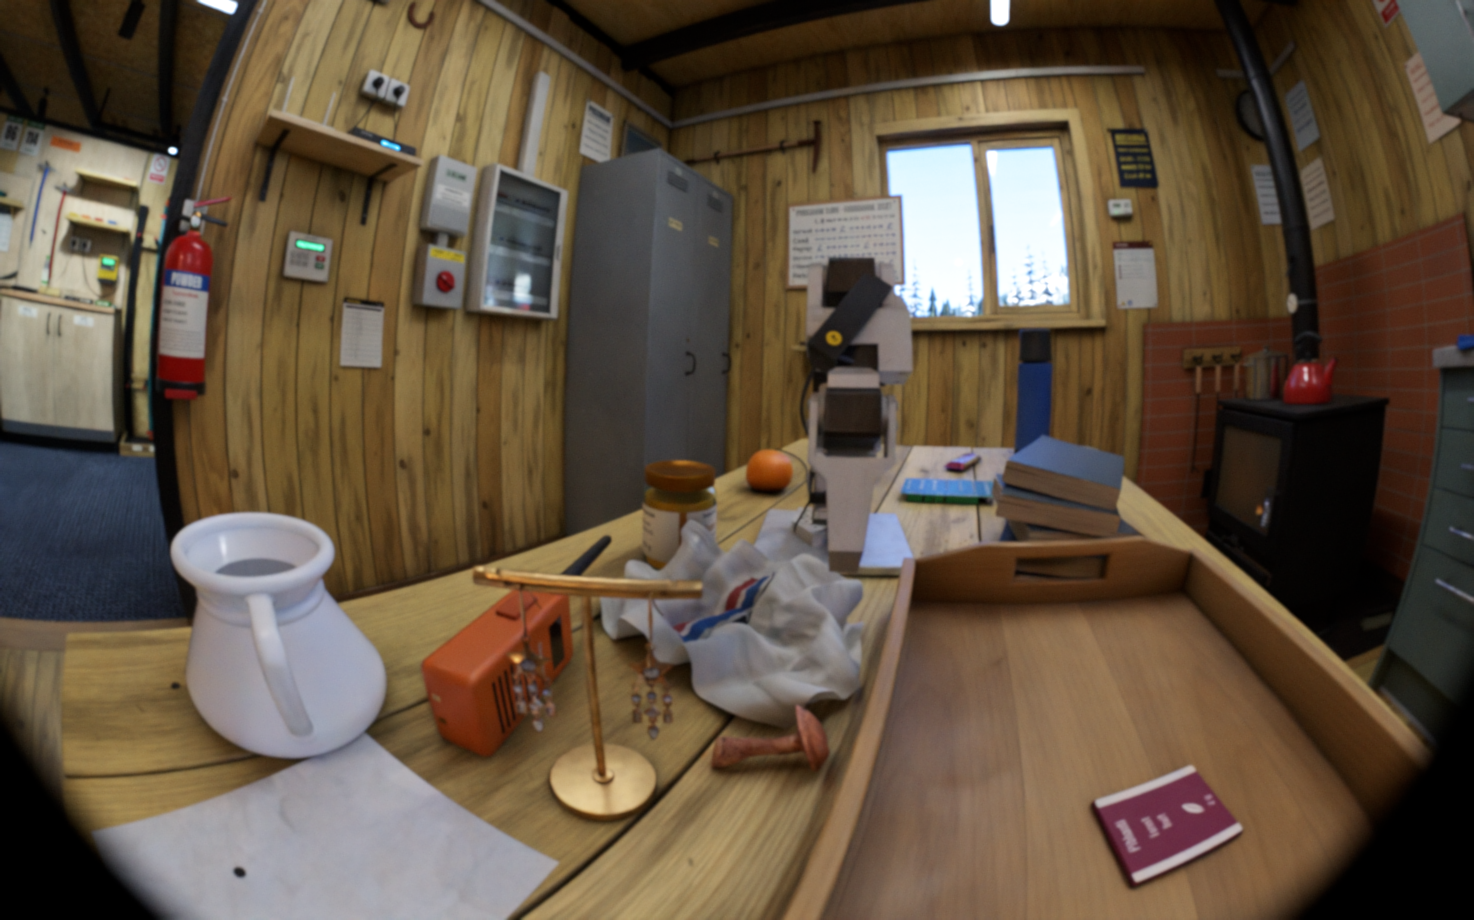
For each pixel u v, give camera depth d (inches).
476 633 7.38
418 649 8.55
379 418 50.19
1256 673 3.95
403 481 52.11
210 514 27.55
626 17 86.11
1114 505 11.27
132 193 57.74
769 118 101.65
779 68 102.08
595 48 88.78
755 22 81.72
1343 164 32.02
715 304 94.19
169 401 25.42
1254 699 3.30
